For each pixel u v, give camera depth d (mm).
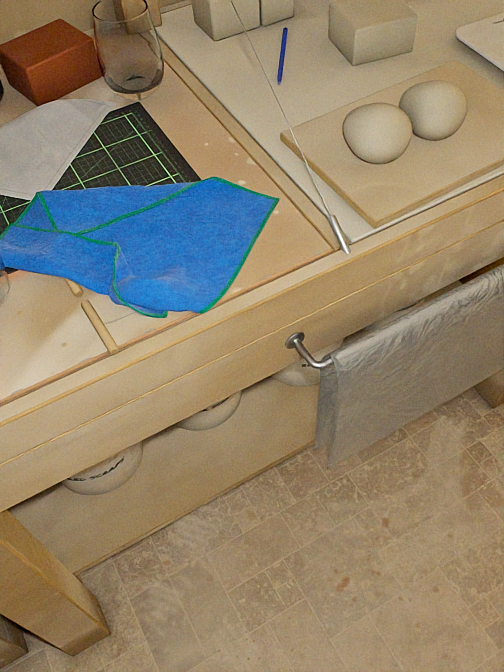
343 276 703
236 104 864
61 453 689
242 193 750
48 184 771
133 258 694
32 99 872
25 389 602
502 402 1464
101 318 649
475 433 1431
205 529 1322
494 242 863
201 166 788
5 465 631
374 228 711
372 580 1250
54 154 805
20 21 949
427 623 1199
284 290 666
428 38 946
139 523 1173
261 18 971
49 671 1174
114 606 1238
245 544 1301
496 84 870
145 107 867
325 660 1168
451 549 1280
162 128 838
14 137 823
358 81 886
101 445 719
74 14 981
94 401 630
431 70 875
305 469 1394
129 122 842
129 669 1171
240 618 1217
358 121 721
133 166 787
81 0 972
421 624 1199
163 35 979
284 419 1291
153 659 1180
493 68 893
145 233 716
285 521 1327
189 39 969
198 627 1210
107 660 1181
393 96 841
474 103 826
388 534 1303
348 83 884
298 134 800
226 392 779
